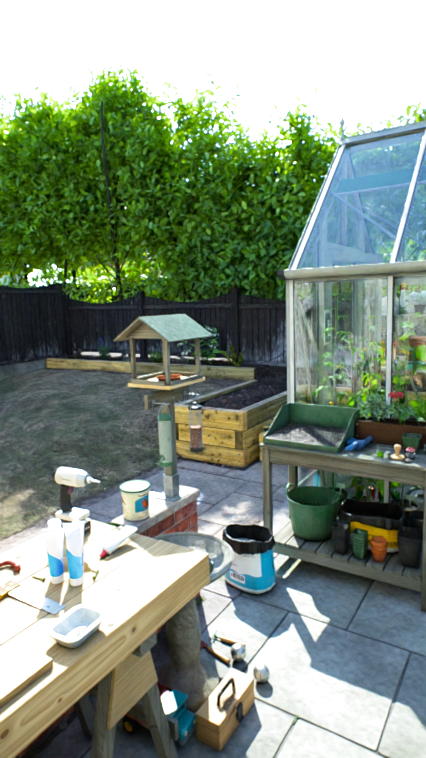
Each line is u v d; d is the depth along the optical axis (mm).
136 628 1316
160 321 2362
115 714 1370
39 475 4947
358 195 4310
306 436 2925
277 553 3016
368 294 6806
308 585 2849
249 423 5323
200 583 1570
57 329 9998
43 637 1225
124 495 2317
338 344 7184
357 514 3070
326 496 3171
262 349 7859
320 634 2430
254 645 2369
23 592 1410
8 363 9076
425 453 2666
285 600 2715
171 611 1445
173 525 2542
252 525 2946
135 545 1676
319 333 3782
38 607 1343
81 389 7772
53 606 1345
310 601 2698
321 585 2845
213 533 3749
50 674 1101
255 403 5622
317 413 3169
